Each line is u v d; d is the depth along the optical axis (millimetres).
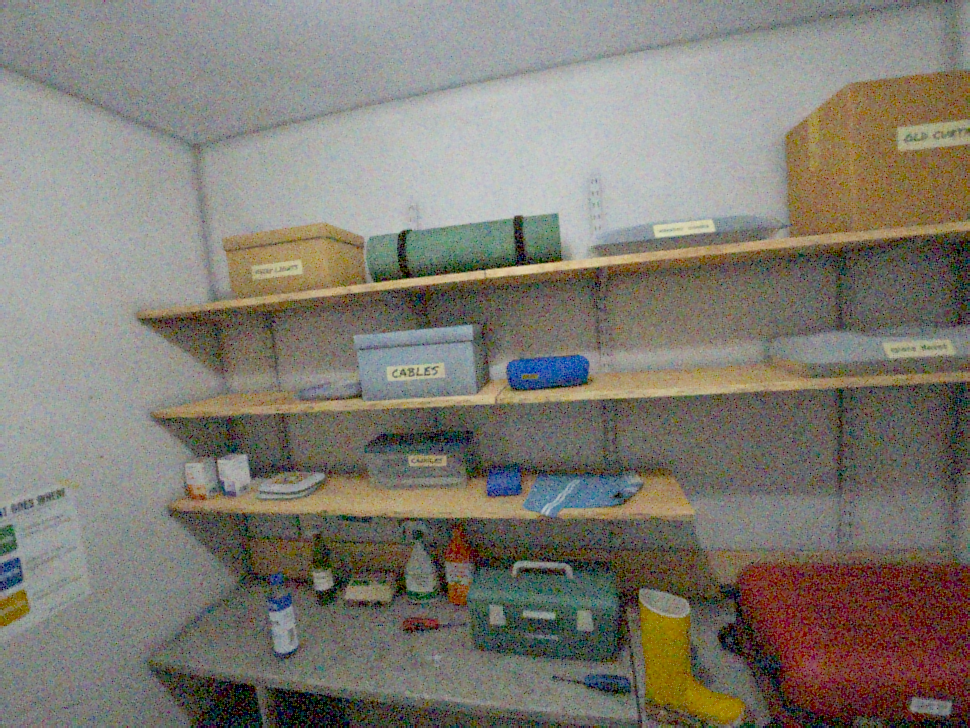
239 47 1013
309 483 1324
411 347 1123
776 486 1230
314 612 1394
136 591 1212
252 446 1594
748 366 1175
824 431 1188
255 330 1537
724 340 1218
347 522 1541
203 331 1508
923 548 1164
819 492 1207
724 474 1257
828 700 735
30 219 1019
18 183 996
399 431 1461
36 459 1004
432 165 1339
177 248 1423
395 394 1144
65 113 1102
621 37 1111
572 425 1336
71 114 1117
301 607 1425
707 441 1258
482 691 1038
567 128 1244
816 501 1212
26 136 1014
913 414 1136
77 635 1054
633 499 1093
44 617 989
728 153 1163
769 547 1252
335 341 1475
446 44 1084
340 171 1404
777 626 863
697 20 1059
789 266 1163
